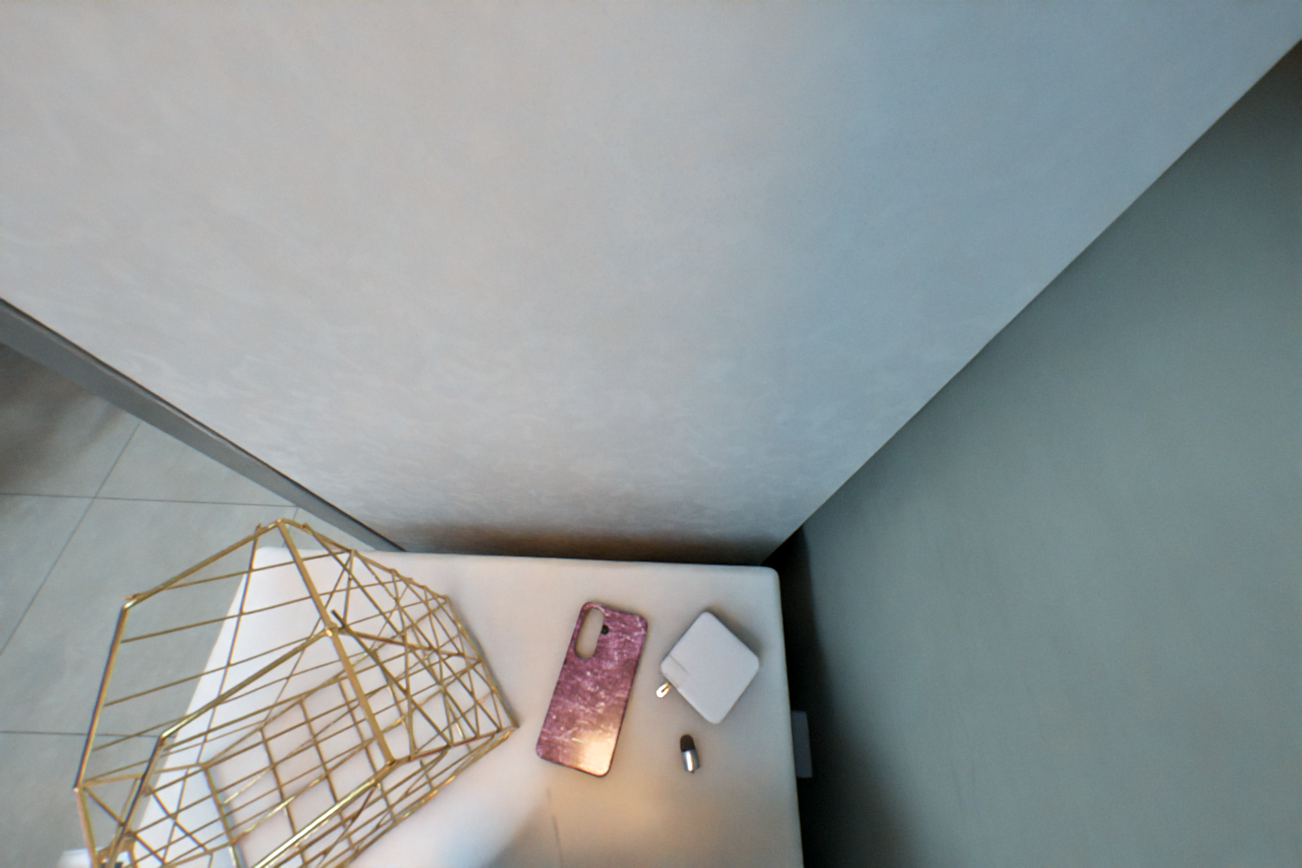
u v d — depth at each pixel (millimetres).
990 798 359
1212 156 236
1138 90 173
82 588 1331
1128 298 274
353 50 169
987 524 376
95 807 1118
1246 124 223
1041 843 313
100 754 1164
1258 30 156
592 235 235
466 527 676
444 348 317
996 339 376
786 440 417
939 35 160
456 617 529
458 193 217
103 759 1159
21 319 309
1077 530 299
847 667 608
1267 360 211
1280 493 205
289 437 440
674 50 166
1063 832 298
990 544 372
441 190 216
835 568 659
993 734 359
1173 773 240
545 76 174
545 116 186
